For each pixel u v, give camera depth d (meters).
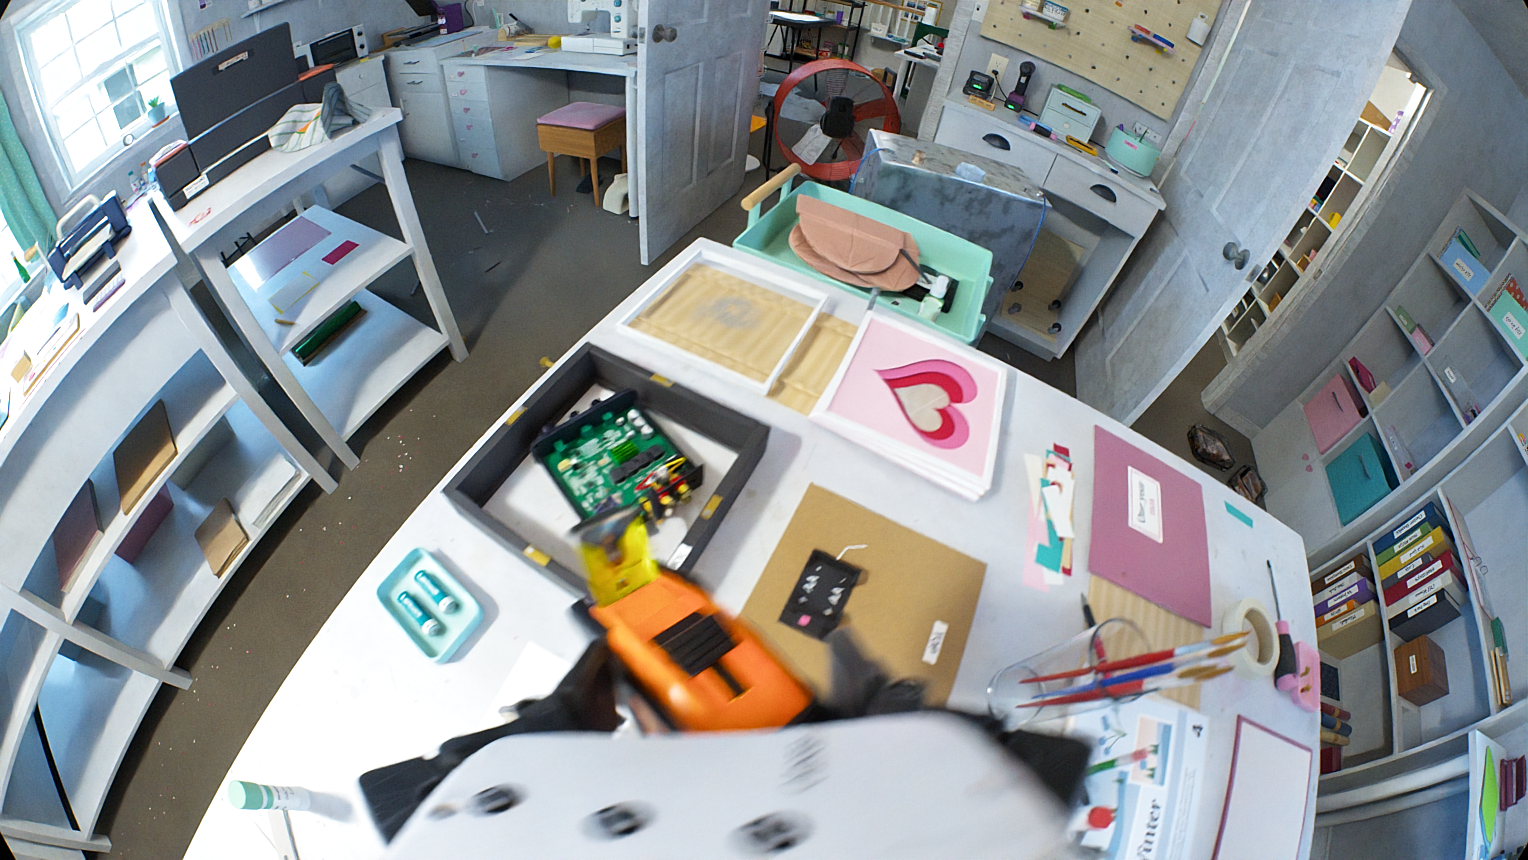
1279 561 0.502
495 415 1.438
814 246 0.812
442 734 0.302
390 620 0.349
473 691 0.331
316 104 0.767
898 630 0.409
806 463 0.515
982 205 1.053
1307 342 1.438
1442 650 0.508
